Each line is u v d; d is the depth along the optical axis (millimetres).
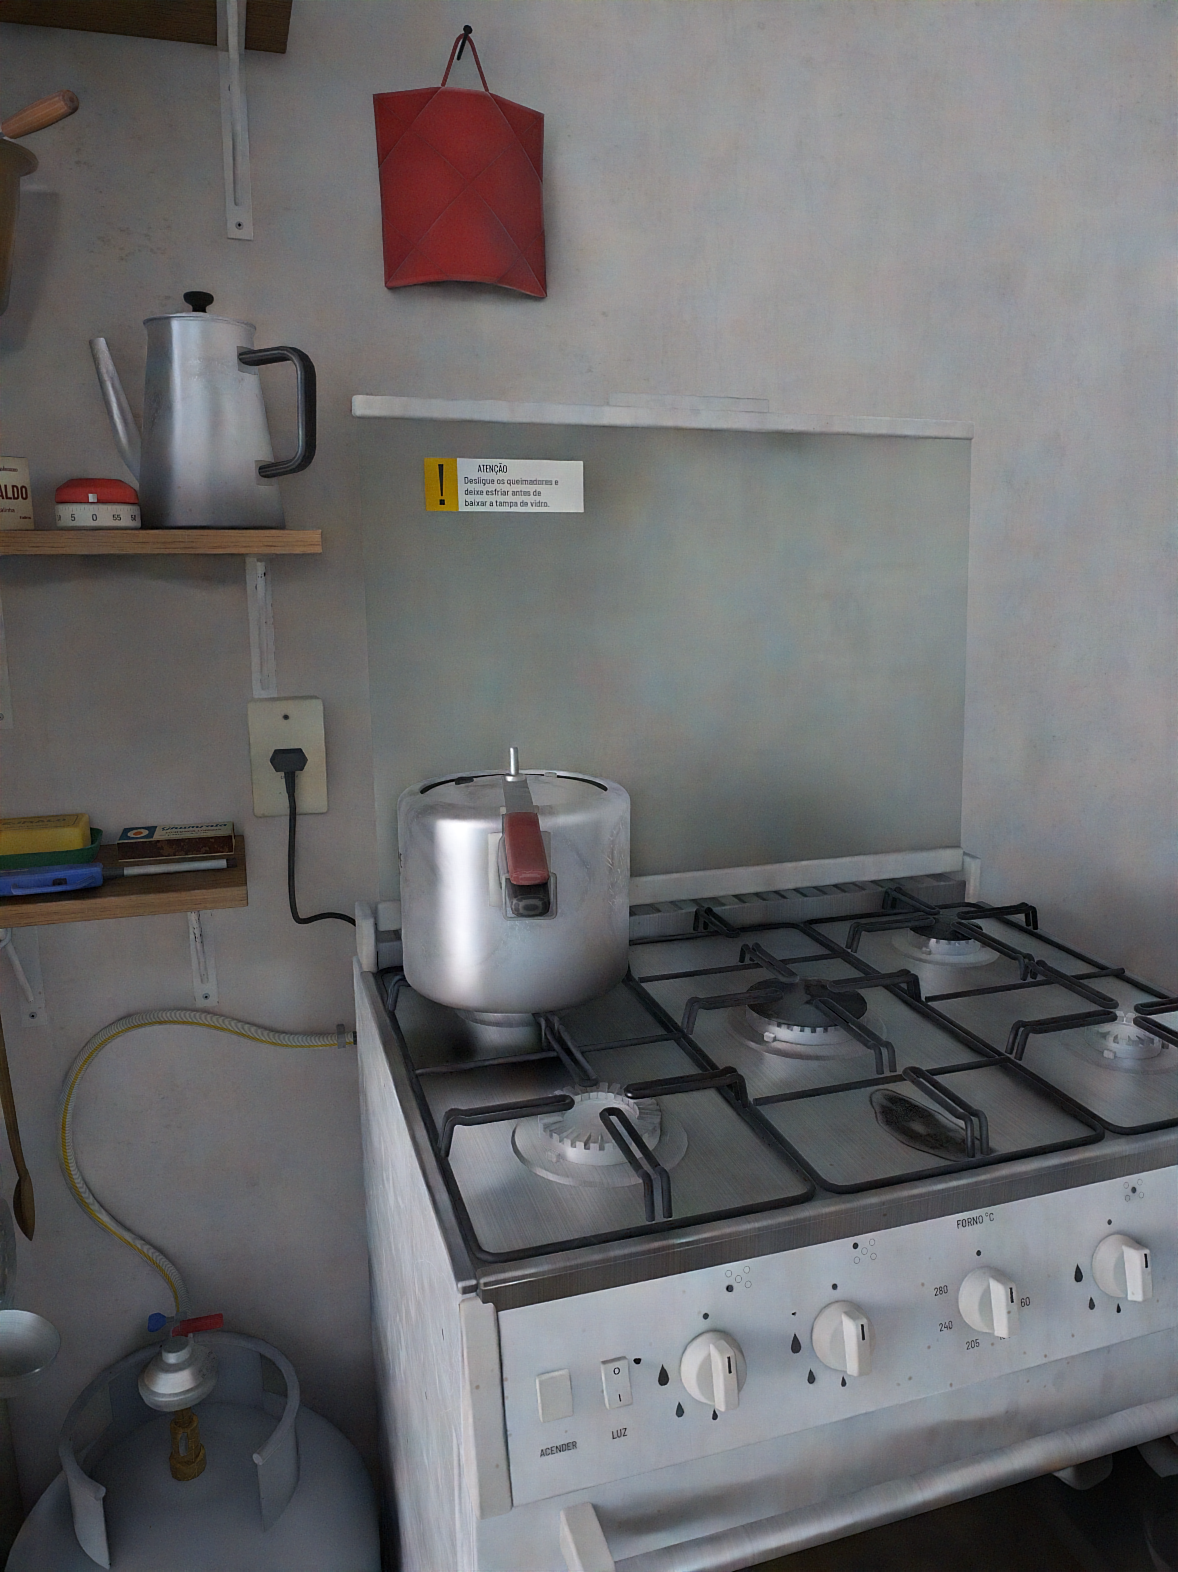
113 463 1051
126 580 1076
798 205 1206
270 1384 1298
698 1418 672
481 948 905
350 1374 1328
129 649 1089
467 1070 900
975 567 1367
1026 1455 721
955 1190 733
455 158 1051
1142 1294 739
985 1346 735
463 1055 927
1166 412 1409
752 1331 688
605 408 1105
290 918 1193
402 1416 988
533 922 900
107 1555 973
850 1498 687
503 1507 632
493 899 889
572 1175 744
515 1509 666
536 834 788
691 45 1136
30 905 930
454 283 1113
